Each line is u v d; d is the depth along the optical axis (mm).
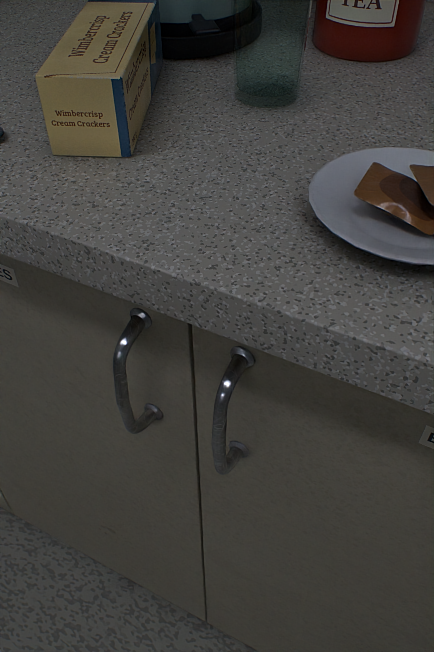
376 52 597
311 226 405
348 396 426
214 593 831
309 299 352
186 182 446
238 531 662
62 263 419
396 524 503
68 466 783
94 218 413
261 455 535
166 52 607
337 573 613
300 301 351
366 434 445
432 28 675
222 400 439
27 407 720
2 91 562
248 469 562
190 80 578
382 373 338
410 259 348
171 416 567
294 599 710
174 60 613
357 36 590
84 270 412
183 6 588
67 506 893
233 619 864
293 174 453
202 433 560
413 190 388
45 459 807
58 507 917
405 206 381
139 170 458
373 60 603
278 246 389
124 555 915
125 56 452
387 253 351
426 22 689
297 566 648
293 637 795
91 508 847
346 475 492
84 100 439
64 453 760
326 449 481
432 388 327
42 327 575
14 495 989
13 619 1084
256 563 695
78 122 452
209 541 720
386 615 622
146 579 940
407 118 517
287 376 445
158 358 513
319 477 513
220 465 493
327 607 680
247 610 812
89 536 937
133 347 520
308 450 494
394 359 327
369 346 330
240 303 357
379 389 348
